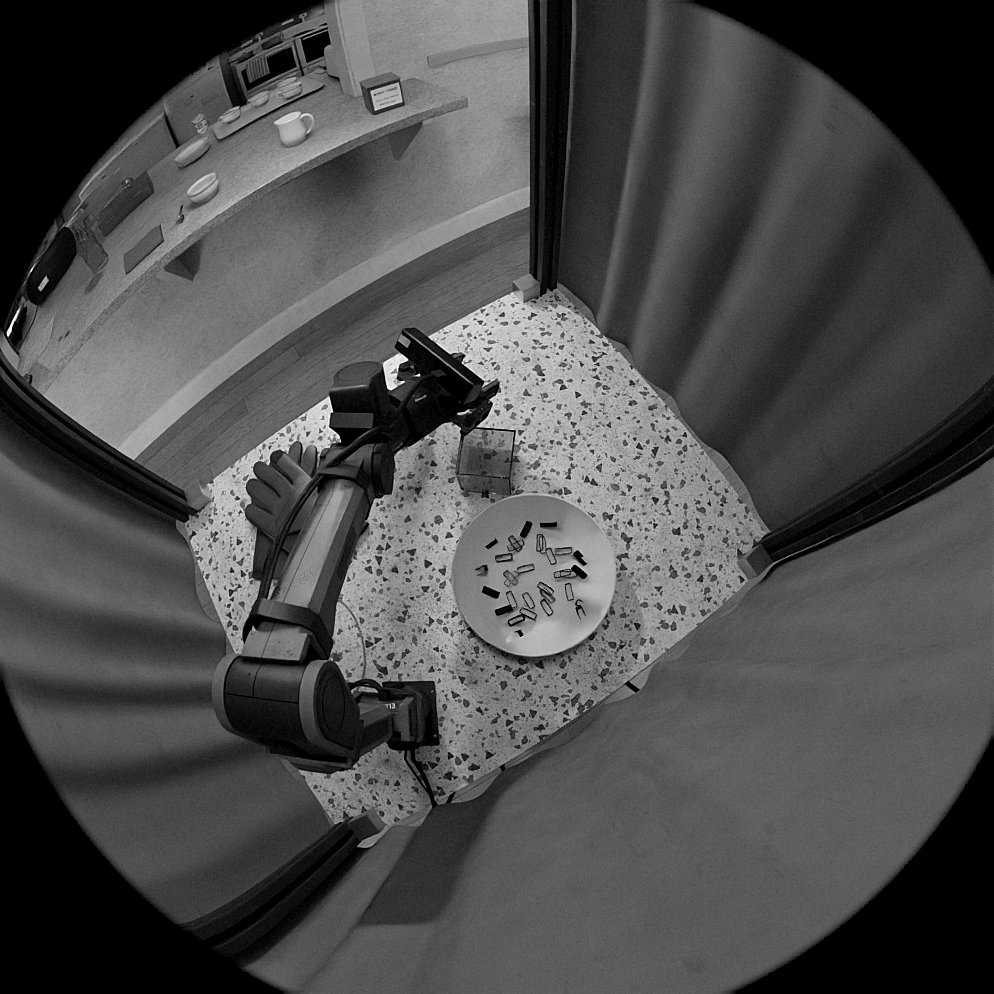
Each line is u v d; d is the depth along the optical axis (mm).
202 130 1132
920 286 264
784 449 605
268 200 1238
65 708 265
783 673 299
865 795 123
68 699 277
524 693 665
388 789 623
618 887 200
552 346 836
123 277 857
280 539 362
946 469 293
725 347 585
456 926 216
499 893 244
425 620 701
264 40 1976
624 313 757
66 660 307
